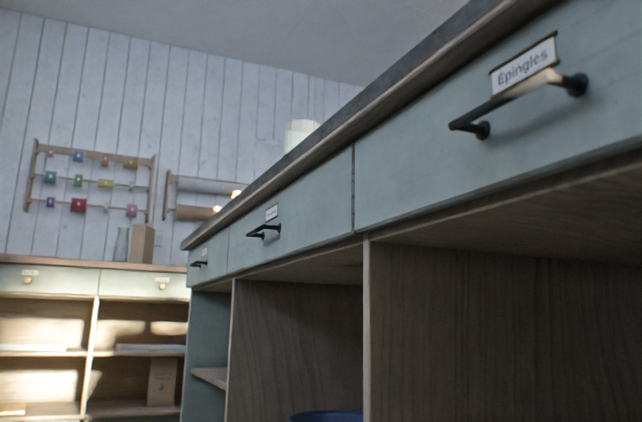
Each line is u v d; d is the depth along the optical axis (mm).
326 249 877
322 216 856
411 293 752
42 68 3462
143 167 3581
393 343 723
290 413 1404
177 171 3673
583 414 828
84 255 3314
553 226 606
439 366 744
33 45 3472
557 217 558
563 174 441
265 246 1127
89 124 3502
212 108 3875
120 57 3686
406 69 601
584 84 404
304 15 3448
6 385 2989
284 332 1446
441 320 762
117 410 2807
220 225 1515
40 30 3511
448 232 660
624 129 370
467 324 779
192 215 3507
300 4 3331
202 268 1753
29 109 3388
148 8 3412
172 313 3431
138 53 3744
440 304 768
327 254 891
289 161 950
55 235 3274
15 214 3212
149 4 3369
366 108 687
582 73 410
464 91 546
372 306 723
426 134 602
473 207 543
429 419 719
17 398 2996
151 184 3453
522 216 557
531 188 472
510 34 500
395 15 3424
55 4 3393
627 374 884
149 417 2822
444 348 754
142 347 2932
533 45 460
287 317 1459
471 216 563
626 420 861
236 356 1381
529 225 604
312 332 1478
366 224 712
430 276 771
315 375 1454
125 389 3224
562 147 419
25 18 3490
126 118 3608
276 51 3911
